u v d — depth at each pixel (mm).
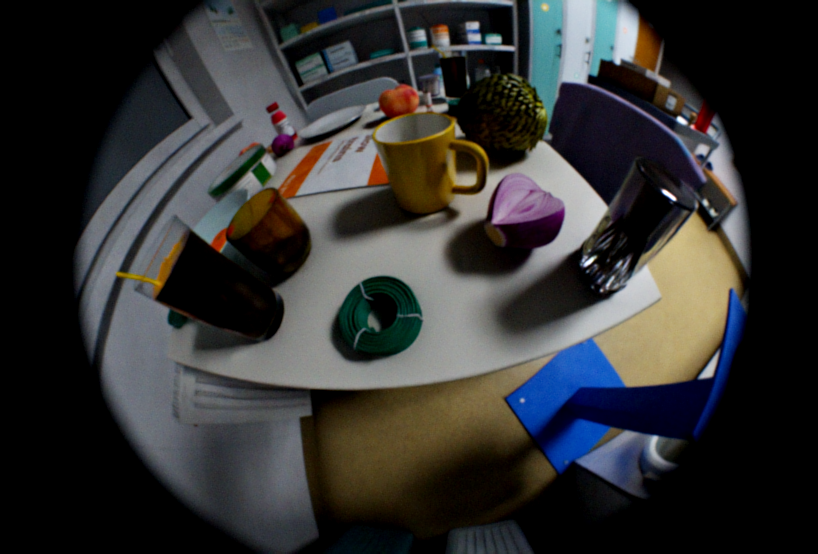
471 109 208
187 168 345
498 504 385
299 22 695
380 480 531
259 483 290
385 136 194
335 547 212
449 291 174
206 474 162
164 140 293
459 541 258
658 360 468
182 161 321
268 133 793
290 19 647
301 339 175
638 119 199
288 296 205
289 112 981
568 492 318
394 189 210
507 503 378
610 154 323
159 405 161
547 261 168
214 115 499
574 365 627
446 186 199
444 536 323
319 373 154
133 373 130
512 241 146
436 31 777
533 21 556
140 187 243
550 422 533
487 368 135
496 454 527
